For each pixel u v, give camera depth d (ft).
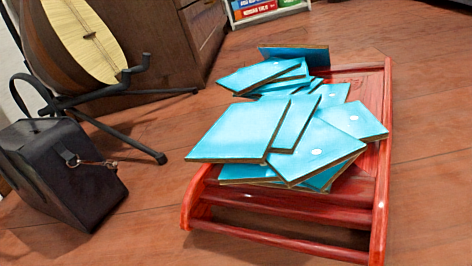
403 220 1.084
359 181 1.032
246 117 1.316
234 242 1.234
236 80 1.867
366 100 1.546
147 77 3.060
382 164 1.038
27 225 1.783
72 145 1.421
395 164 1.358
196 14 3.160
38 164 1.267
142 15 2.680
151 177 1.873
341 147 1.028
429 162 1.300
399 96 1.878
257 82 1.743
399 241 1.014
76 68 1.907
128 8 2.640
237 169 1.106
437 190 1.151
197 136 2.196
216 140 1.184
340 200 1.003
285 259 1.094
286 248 1.008
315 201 1.064
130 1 2.602
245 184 1.201
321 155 1.012
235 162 1.038
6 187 2.286
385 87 1.528
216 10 4.665
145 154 2.180
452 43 2.400
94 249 1.423
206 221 1.205
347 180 1.054
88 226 1.473
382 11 4.023
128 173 2.003
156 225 1.462
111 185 1.610
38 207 1.754
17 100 1.721
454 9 3.298
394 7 4.071
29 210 1.947
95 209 1.514
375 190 0.952
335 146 1.042
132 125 2.793
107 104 3.265
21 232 1.729
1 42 2.484
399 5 4.112
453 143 1.354
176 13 2.668
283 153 1.072
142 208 1.616
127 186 1.860
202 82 3.079
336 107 1.406
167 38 2.811
